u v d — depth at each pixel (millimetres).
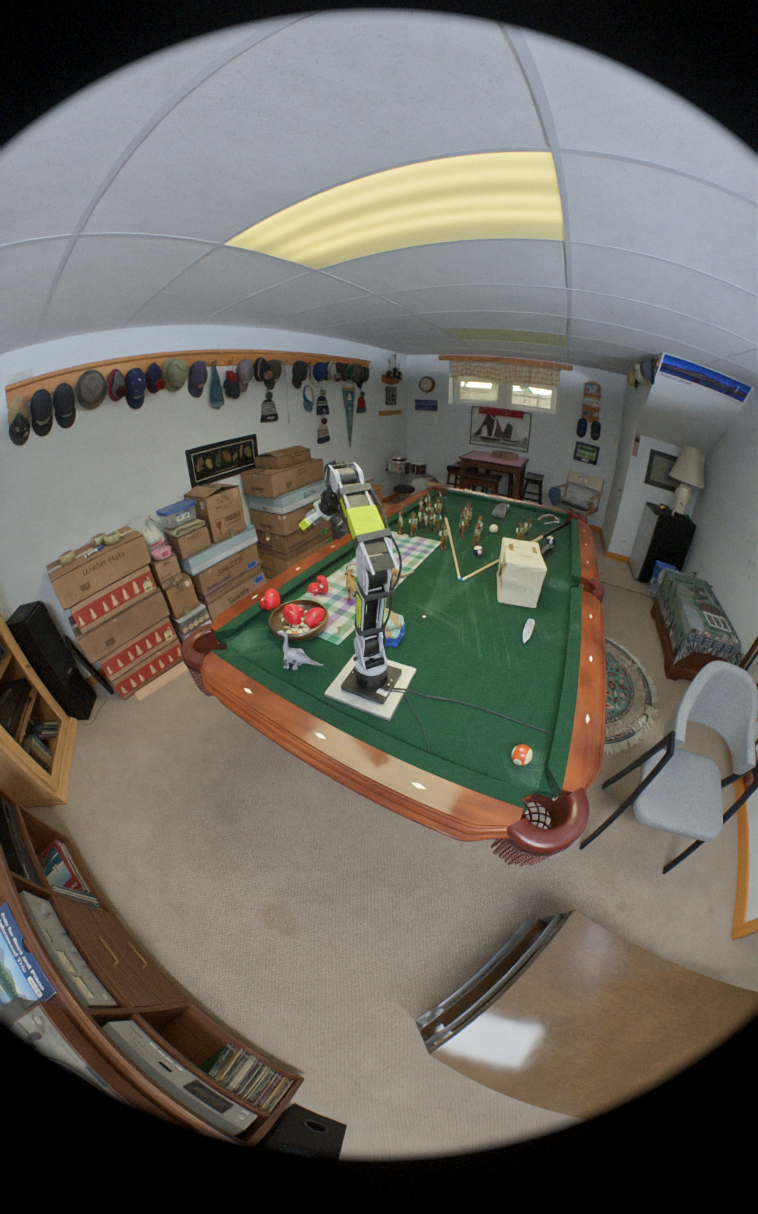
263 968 602
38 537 1282
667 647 1880
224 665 994
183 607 2043
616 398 3139
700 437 2037
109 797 1128
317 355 2823
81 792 1093
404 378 4488
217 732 1610
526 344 2692
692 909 465
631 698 1665
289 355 2570
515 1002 306
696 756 833
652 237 377
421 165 378
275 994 505
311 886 953
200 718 1681
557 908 762
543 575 1220
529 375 3675
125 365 1411
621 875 794
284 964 633
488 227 689
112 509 1715
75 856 727
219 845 1062
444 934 759
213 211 497
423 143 281
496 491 3900
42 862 574
